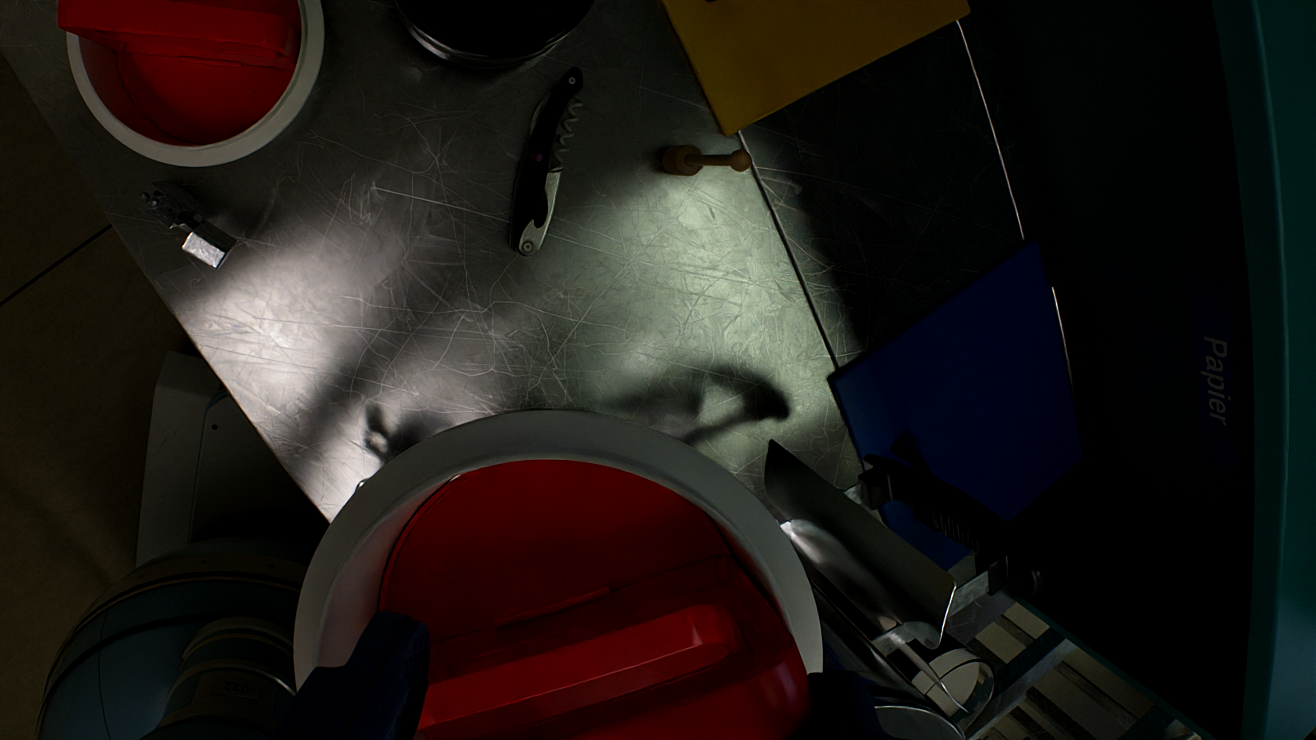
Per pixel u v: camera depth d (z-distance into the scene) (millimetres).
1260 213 260
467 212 440
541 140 431
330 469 454
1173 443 599
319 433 445
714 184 488
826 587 624
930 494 443
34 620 1150
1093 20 448
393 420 460
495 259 454
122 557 1185
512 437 167
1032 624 2142
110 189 363
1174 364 552
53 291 1032
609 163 461
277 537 997
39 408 1069
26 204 981
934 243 562
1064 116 525
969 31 520
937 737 301
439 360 459
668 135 468
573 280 475
